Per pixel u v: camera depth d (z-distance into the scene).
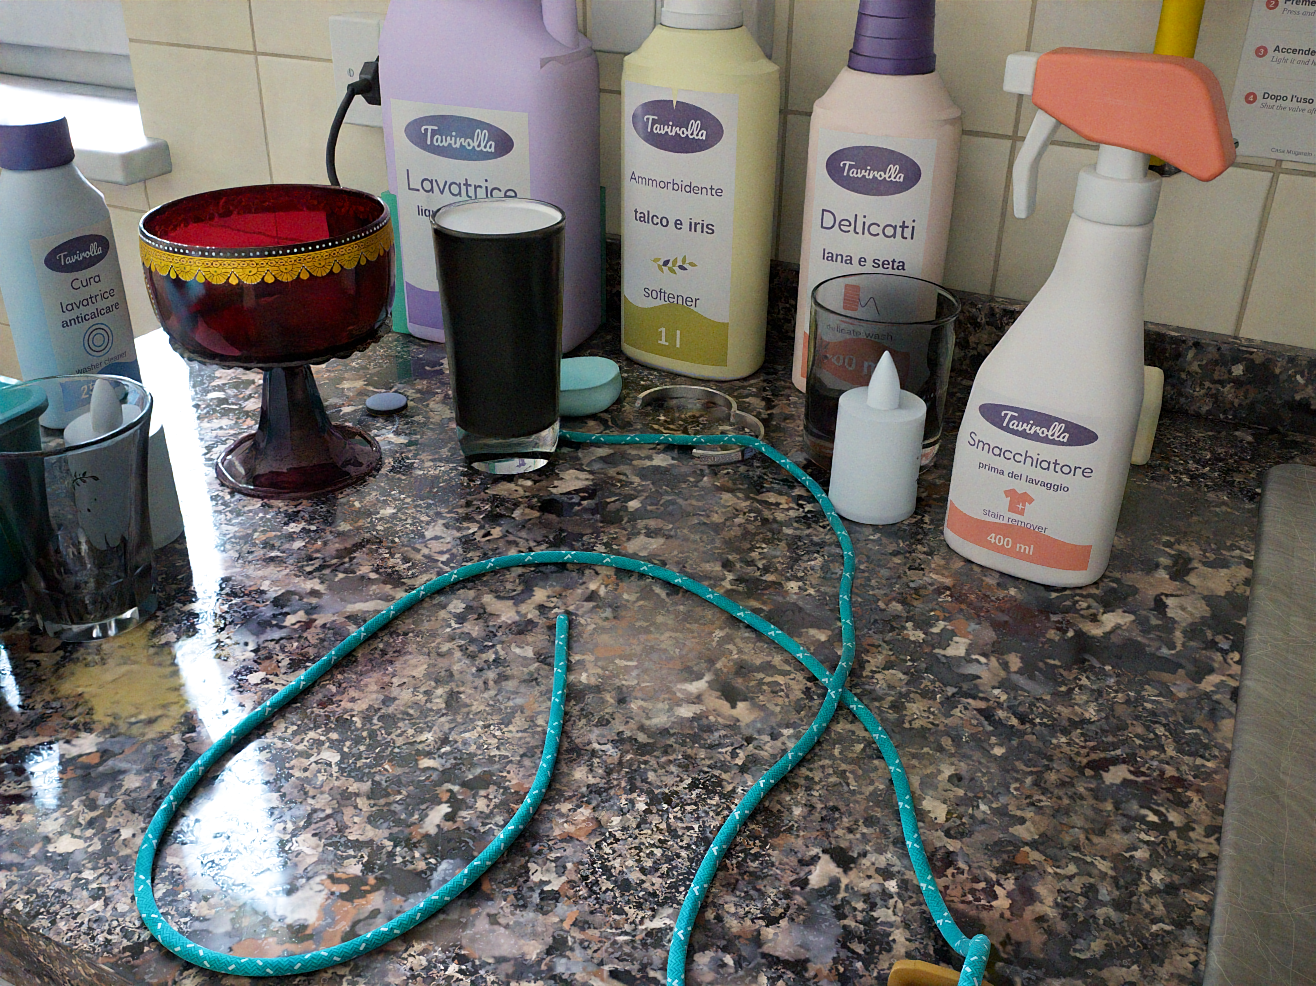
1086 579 0.584
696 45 0.706
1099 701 0.513
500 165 0.763
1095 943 0.401
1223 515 0.653
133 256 1.143
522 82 0.735
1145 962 0.394
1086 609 0.573
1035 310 0.548
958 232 0.796
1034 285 0.789
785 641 0.538
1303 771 0.472
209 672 0.520
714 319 0.773
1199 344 0.742
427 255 0.814
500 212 0.655
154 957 0.390
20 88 1.253
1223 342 0.737
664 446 0.714
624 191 0.773
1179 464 0.704
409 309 0.841
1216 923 0.406
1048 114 0.516
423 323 0.840
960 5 0.737
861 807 0.456
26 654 0.529
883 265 0.718
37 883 0.416
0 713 0.494
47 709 0.497
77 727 0.487
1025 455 0.565
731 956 0.395
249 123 1.014
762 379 0.801
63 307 0.683
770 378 0.802
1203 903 0.416
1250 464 0.706
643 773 0.470
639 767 0.473
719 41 0.705
